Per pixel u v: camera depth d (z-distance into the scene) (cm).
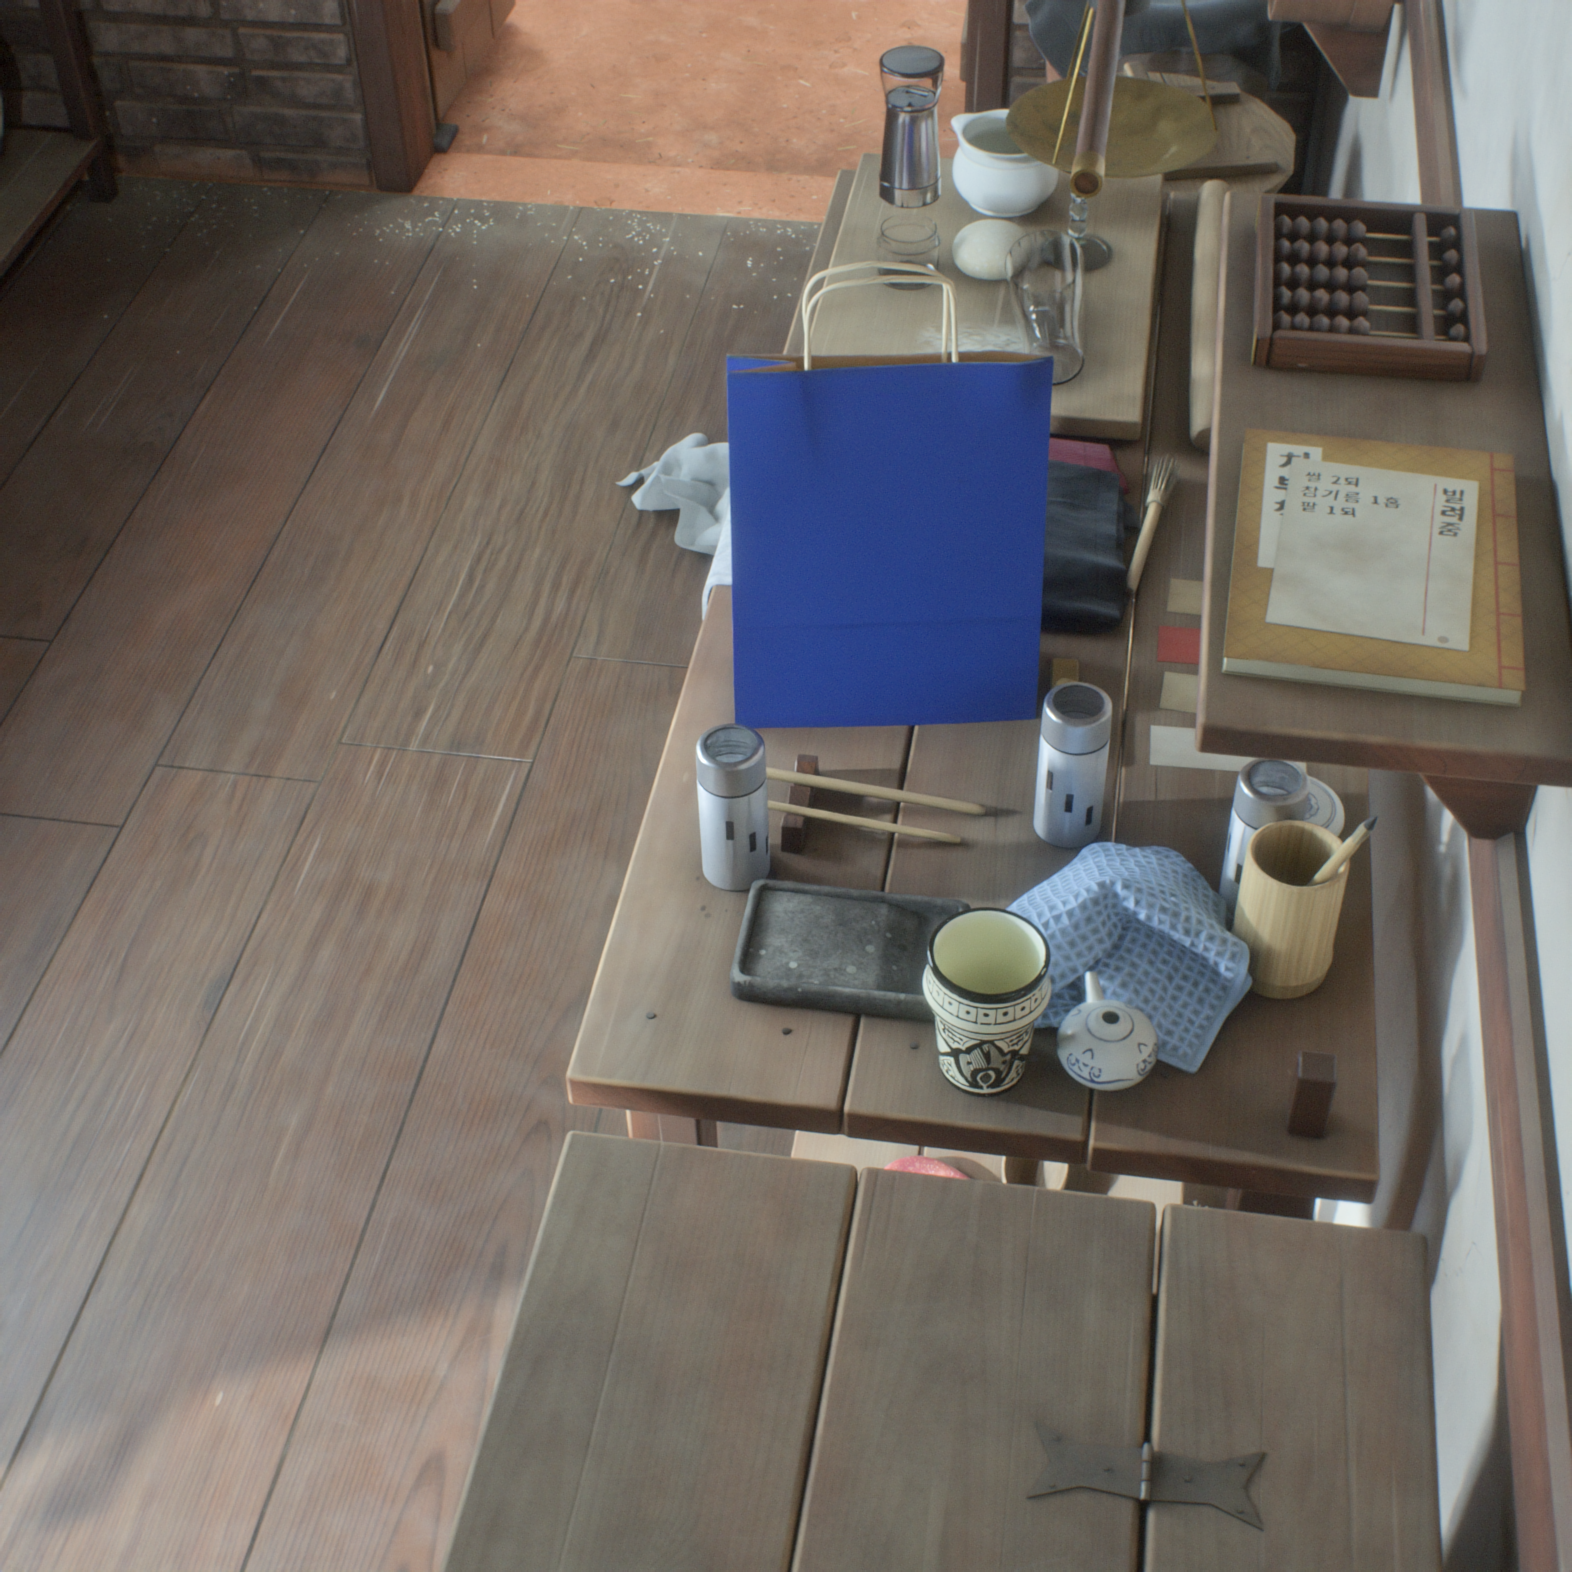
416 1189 238.2
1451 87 203.1
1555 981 122.2
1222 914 161.1
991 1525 115.0
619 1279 126.0
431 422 340.4
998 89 359.6
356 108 381.4
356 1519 211.1
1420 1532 114.3
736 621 173.3
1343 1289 124.8
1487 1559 124.7
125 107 387.7
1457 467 135.8
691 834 171.2
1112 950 157.1
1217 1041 155.8
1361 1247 126.8
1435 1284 149.8
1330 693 123.0
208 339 358.1
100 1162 241.4
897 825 169.9
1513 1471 113.4
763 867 166.5
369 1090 248.0
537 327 359.1
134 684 297.9
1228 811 172.1
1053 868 168.0
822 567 170.7
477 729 290.4
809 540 169.3
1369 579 128.0
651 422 339.5
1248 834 157.7
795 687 177.3
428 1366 222.8
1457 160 193.4
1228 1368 121.3
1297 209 156.6
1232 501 135.7
